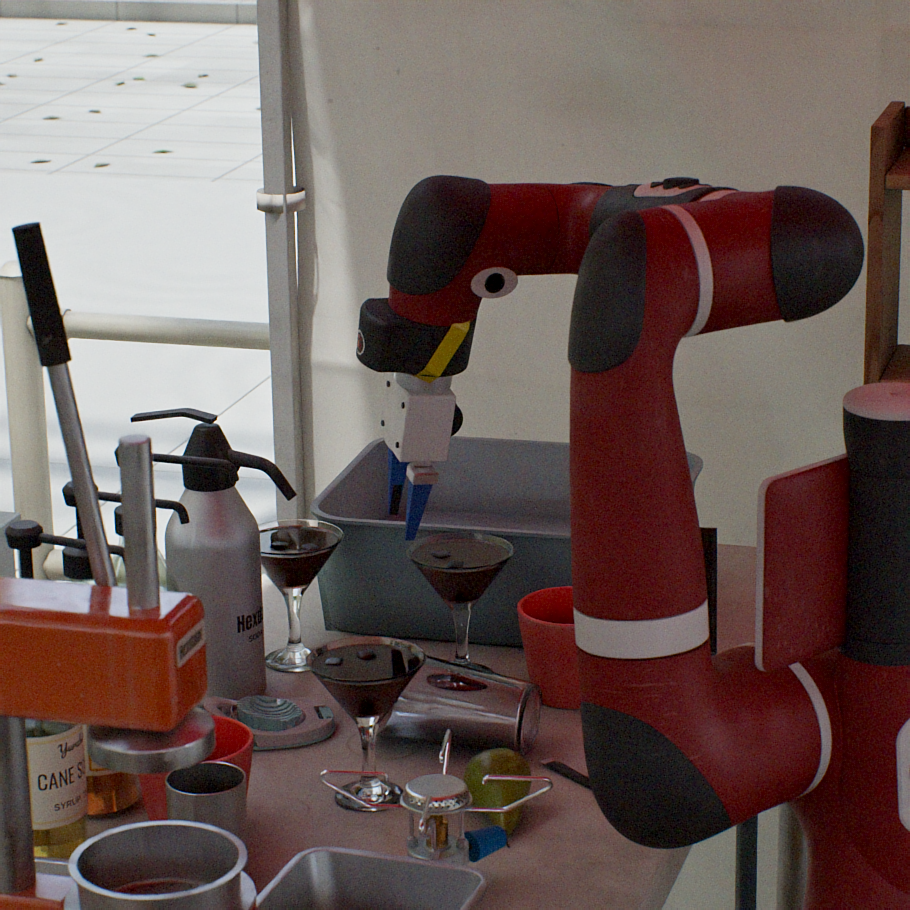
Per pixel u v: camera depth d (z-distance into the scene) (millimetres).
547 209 2478
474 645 2846
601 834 2406
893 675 2203
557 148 3246
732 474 3298
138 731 1808
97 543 1859
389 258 2480
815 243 2112
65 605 1809
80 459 1844
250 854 2380
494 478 3090
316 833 2418
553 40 3221
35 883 1903
